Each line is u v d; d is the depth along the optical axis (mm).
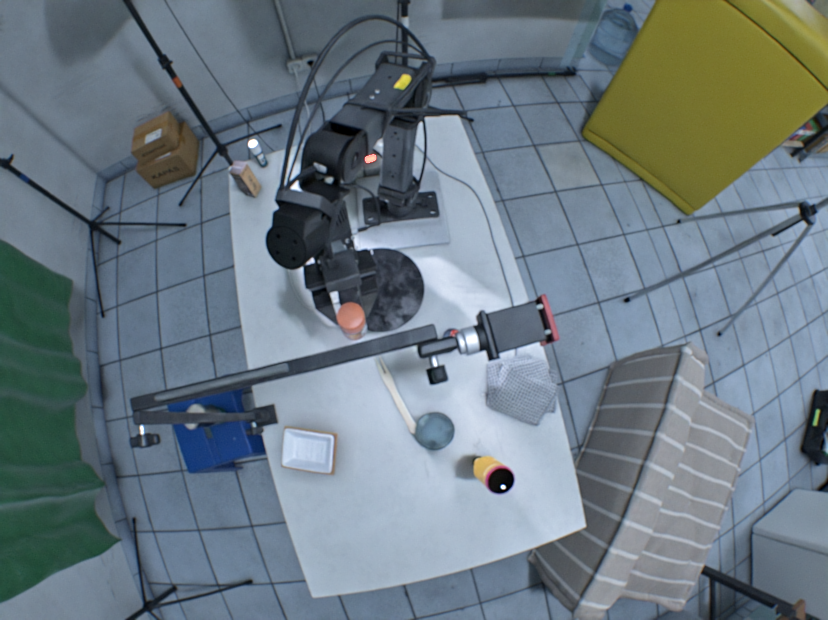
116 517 1337
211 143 1885
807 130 1654
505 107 1944
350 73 1821
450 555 780
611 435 1307
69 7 768
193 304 1668
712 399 1354
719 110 1160
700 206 1683
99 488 1012
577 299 1691
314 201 420
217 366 1604
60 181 1393
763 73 860
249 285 922
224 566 1385
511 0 1484
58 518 808
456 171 999
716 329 1665
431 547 785
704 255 1762
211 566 1380
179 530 1415
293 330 898
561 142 1896
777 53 749
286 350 886
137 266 1712
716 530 1219
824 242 1839
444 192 984
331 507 804
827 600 728
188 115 1698
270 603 1349
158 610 1284
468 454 837
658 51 1149
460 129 1034
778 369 1610
